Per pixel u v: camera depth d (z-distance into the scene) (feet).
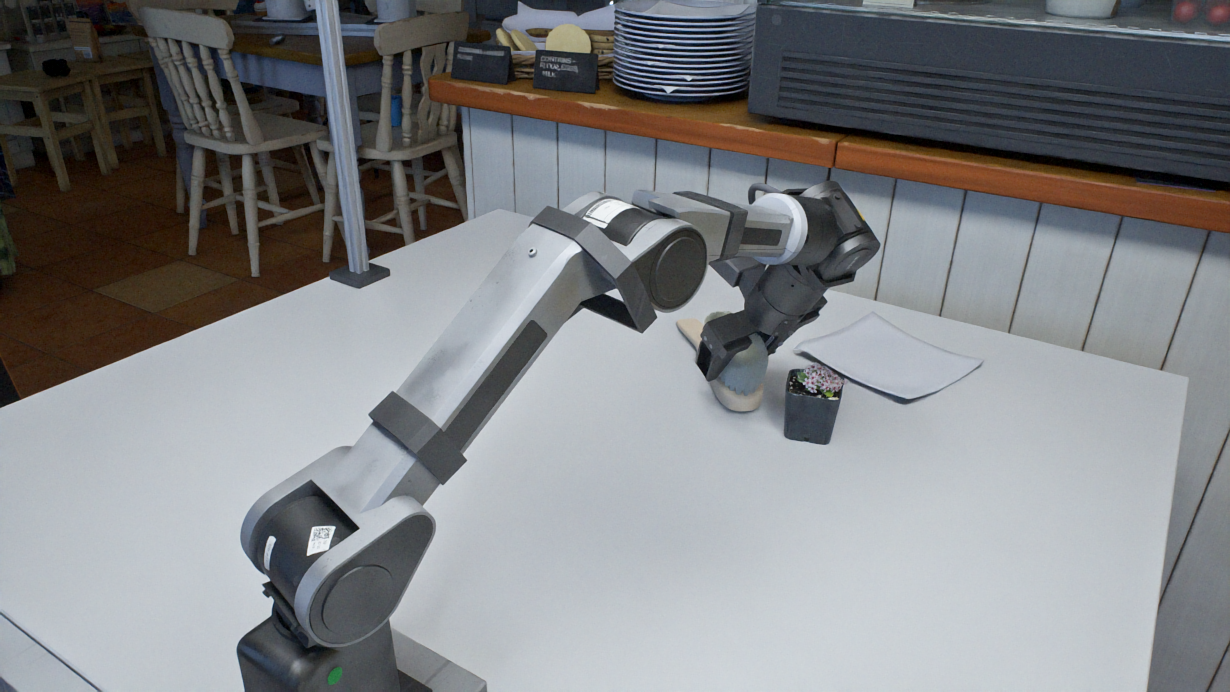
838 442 2.966
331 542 1.644
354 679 1.768
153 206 12.241
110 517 2.530
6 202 12.237
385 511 1.673
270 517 1.750
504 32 5.372
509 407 3.115
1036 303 4.116
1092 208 3.692
